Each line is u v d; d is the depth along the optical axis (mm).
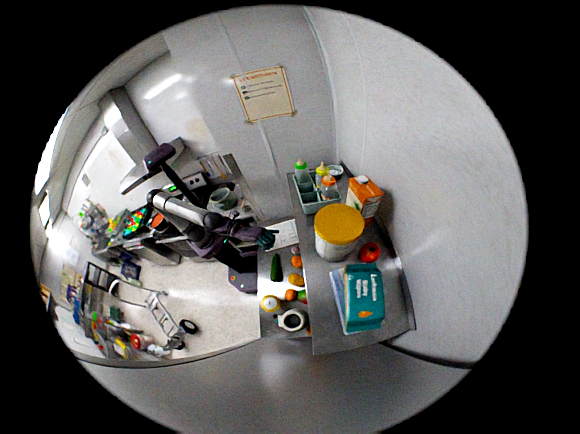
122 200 1551
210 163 1387
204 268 2053
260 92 436
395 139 259
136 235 1494
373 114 289
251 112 522
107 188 1266
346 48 136
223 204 1226
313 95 454
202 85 355
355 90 289
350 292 305
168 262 2092
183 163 1322
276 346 647
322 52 236
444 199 171
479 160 57
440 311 163
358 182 368
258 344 704
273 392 165
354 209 374
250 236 517
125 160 1046
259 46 214
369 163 445
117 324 1136
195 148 1201
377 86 190
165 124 886
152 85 466
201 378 192
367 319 255
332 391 141
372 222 506
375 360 239
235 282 1577
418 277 275
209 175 1446
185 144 1136
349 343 298
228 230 529
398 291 345
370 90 227
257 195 1002
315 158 771
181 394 88
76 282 2030
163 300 1831
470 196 102
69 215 1291
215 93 408
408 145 223
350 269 356
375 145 363
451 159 121
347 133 519
